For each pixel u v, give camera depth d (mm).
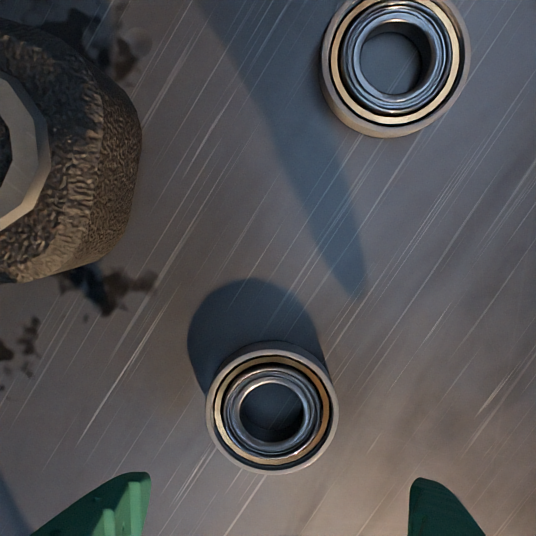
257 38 106
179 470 119
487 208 110
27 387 117
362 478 119
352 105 101
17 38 72
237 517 121
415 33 100
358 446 118
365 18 97
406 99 99
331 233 111
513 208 109
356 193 110
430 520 78
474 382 115
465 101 107
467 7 104
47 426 119
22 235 76
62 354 116
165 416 118
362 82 99
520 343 114
